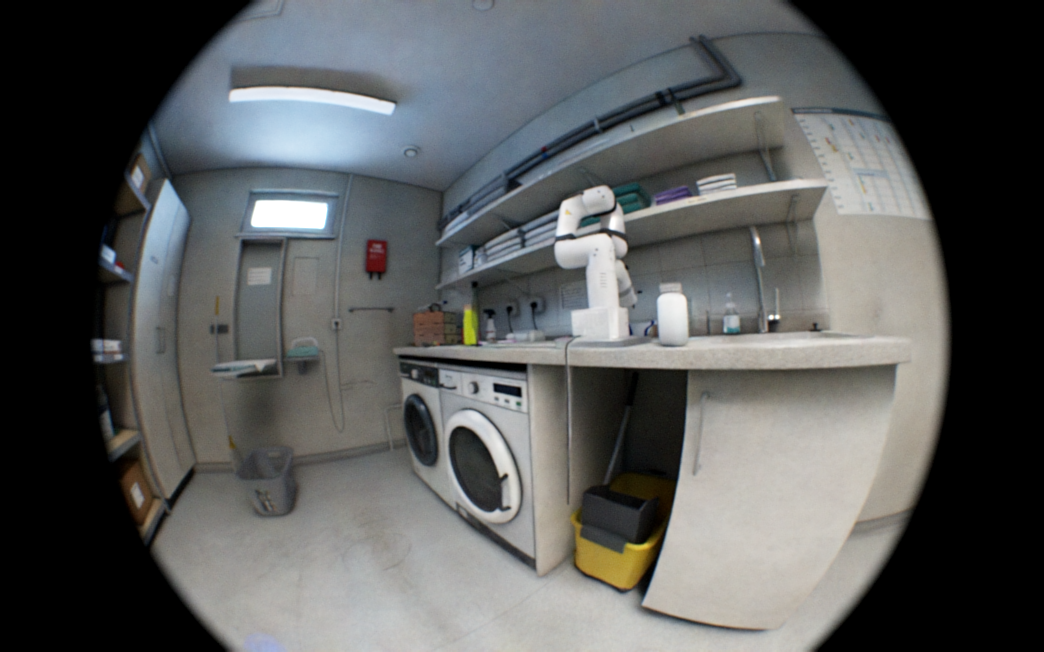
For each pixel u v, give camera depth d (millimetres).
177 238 601
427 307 2272
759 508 313
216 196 899
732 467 379
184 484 485
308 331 1645
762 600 206
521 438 802
